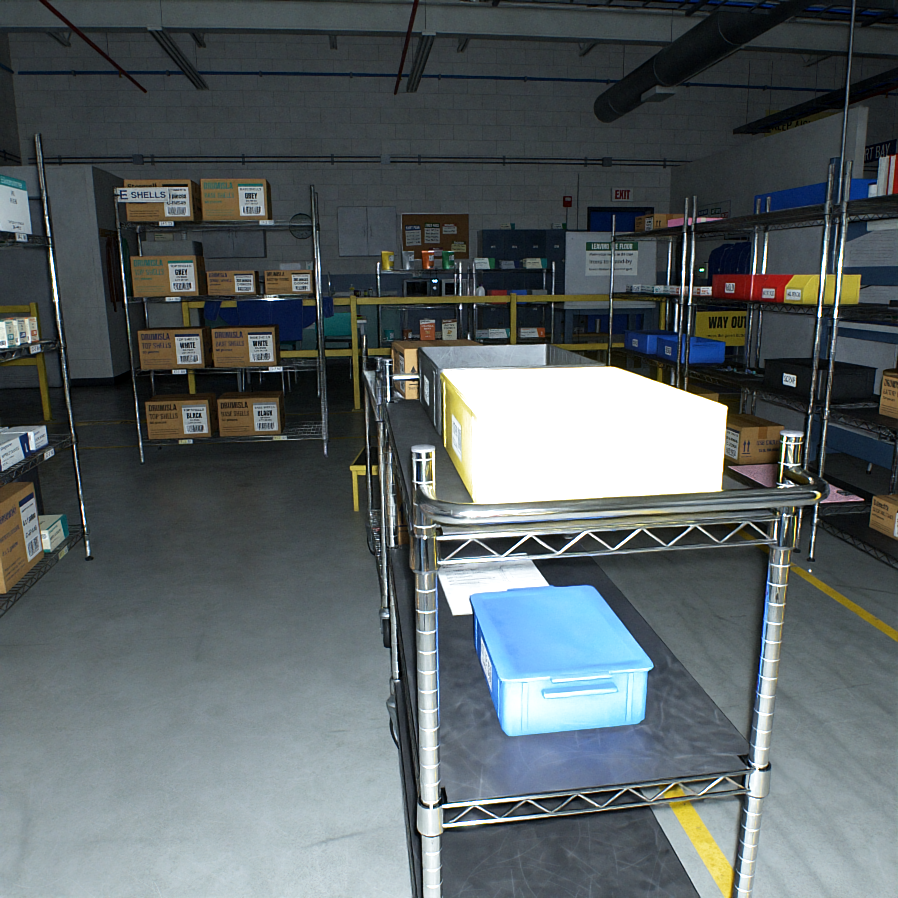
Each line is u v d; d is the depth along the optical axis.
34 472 3.297
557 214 10.592
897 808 1.617
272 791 1.714
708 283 8.586
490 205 10.438
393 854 1.520
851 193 4.384
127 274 8.689
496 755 0.980
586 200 10.602
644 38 8.069
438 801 0.890
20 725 1.966
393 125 10.025
